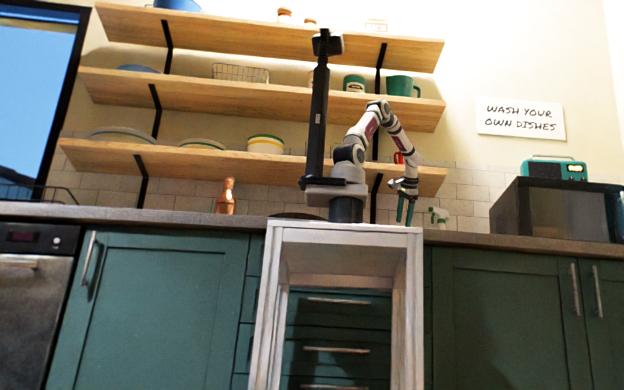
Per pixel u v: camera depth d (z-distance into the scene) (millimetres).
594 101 3441
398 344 2088
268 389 2009
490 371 2219
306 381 2131
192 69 3246
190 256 2259
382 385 2153
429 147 3220
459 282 2330
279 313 2108
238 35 3142
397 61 3286
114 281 2200
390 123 2398
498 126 3306
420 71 3360
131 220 2240
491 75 3437
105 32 3169
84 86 3143
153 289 2202
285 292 2129
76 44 3223
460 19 3563
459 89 3379
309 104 3025
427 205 3075
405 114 3077
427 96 3339
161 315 2172
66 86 3126
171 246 2259
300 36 3129
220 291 2215
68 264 2188
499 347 2254
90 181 2941
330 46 2291
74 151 2765
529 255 2394
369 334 2212
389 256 1979
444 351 2219
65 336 2111
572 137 3337
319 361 2167
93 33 3265
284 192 3020
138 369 2101
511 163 3235
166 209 2926
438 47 3169
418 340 1671
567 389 2226
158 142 3052
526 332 2286
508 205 2741
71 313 2140
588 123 3382
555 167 2873
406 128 3200
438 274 2324
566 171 2868
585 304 2344
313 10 3476
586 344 2287
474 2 3621
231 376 2119
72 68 3168
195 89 2944
